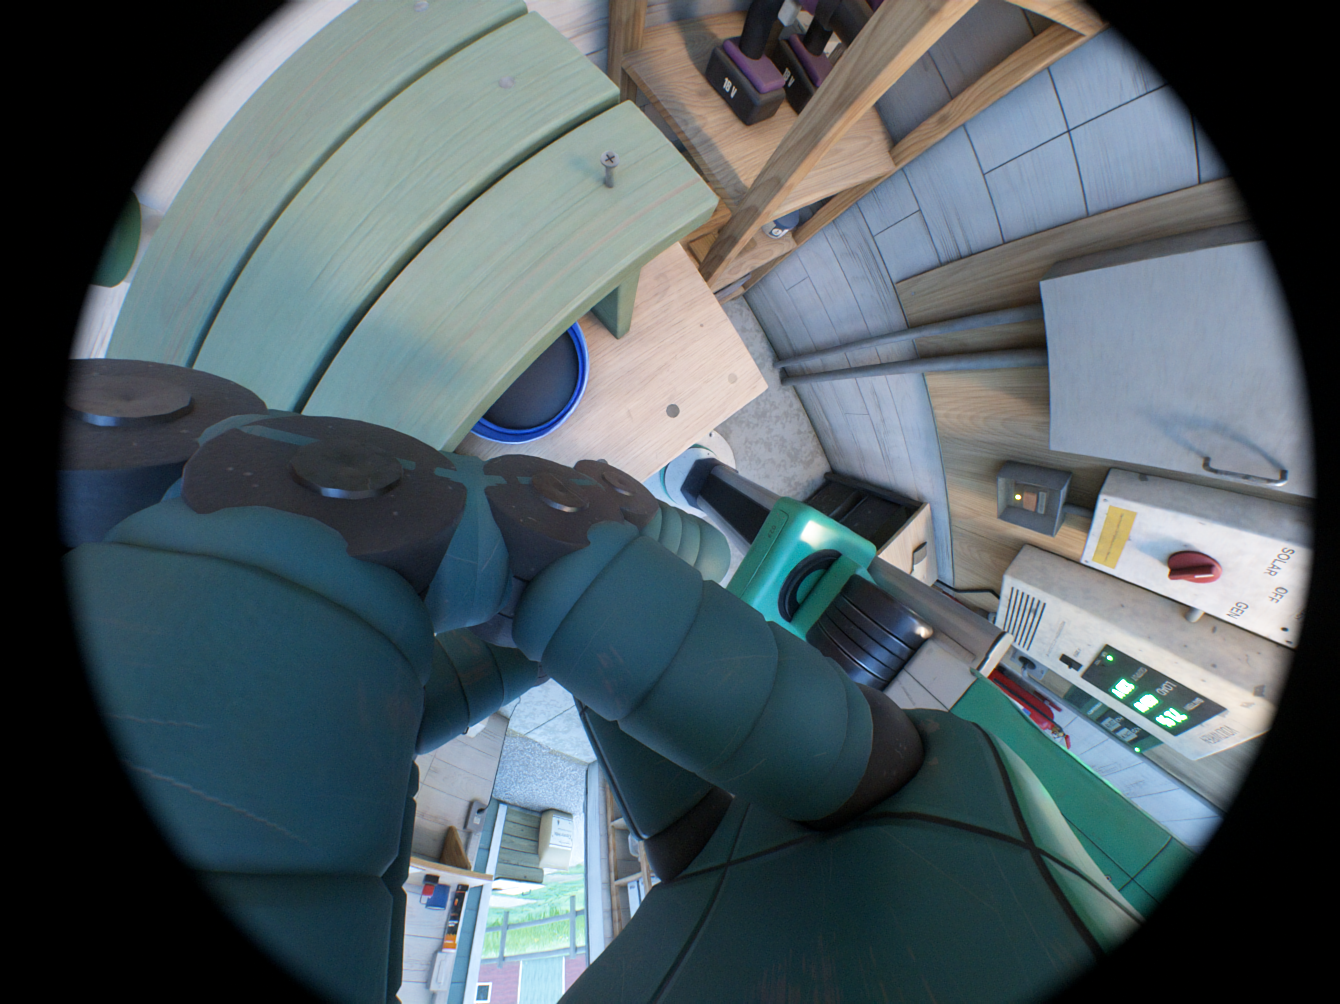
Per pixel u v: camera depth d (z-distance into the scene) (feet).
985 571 2.763
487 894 3.528
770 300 3.424
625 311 0.752
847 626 0.878
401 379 0.325
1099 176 0.499
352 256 0.251
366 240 0.251
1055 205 0.730
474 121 0.238
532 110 0.254
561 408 1.034
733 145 0.970
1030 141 0.628
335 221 0.225
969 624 0.852
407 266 0.283
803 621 1.202
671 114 0.866
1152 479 0.859
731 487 3.174
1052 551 1.794
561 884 9.232
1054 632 1.659
